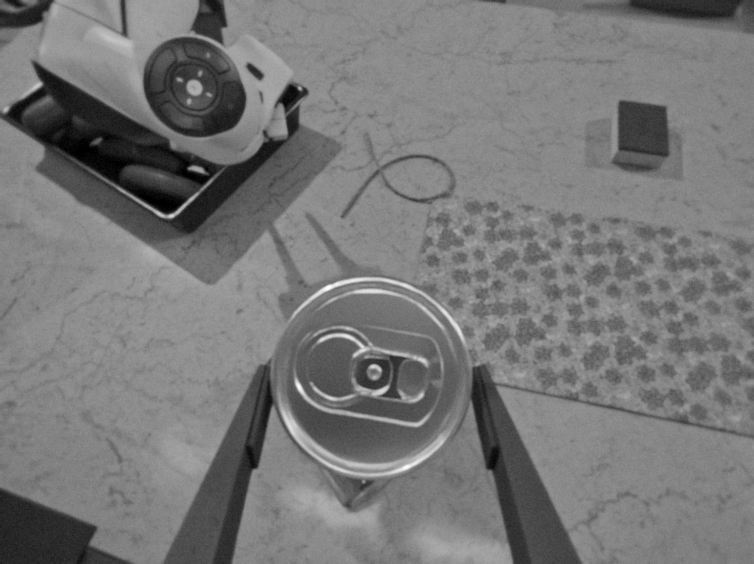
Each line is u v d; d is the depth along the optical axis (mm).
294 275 657
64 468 551
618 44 848
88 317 645
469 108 793
